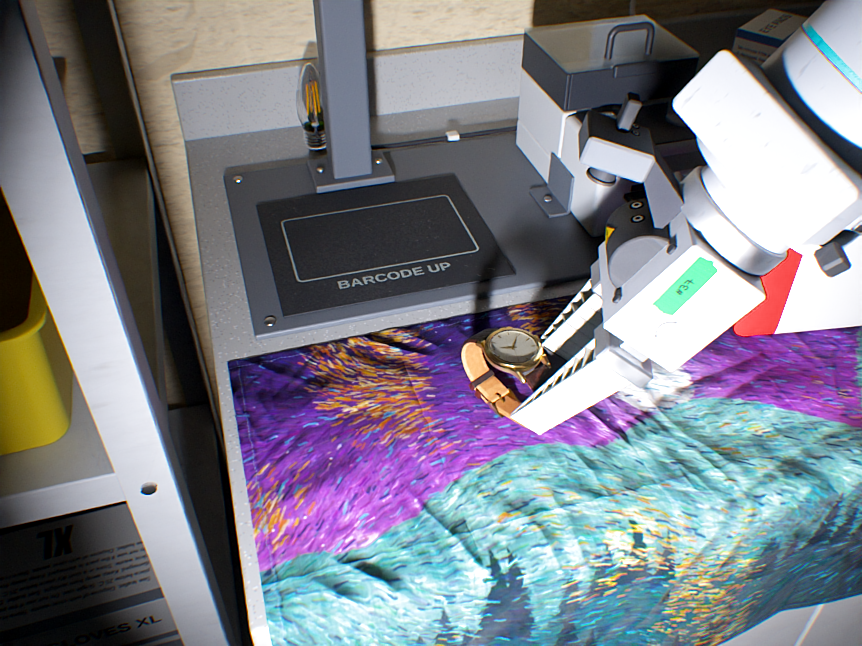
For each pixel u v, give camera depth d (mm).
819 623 760
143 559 770
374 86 911
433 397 587
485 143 871
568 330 531
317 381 600
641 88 744
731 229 412
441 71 923
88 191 421
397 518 507
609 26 809
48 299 434
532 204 777
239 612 1294
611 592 521
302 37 872
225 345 632
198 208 783
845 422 568
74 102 846
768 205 367
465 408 579
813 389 593
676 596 545
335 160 786
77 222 411
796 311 621
